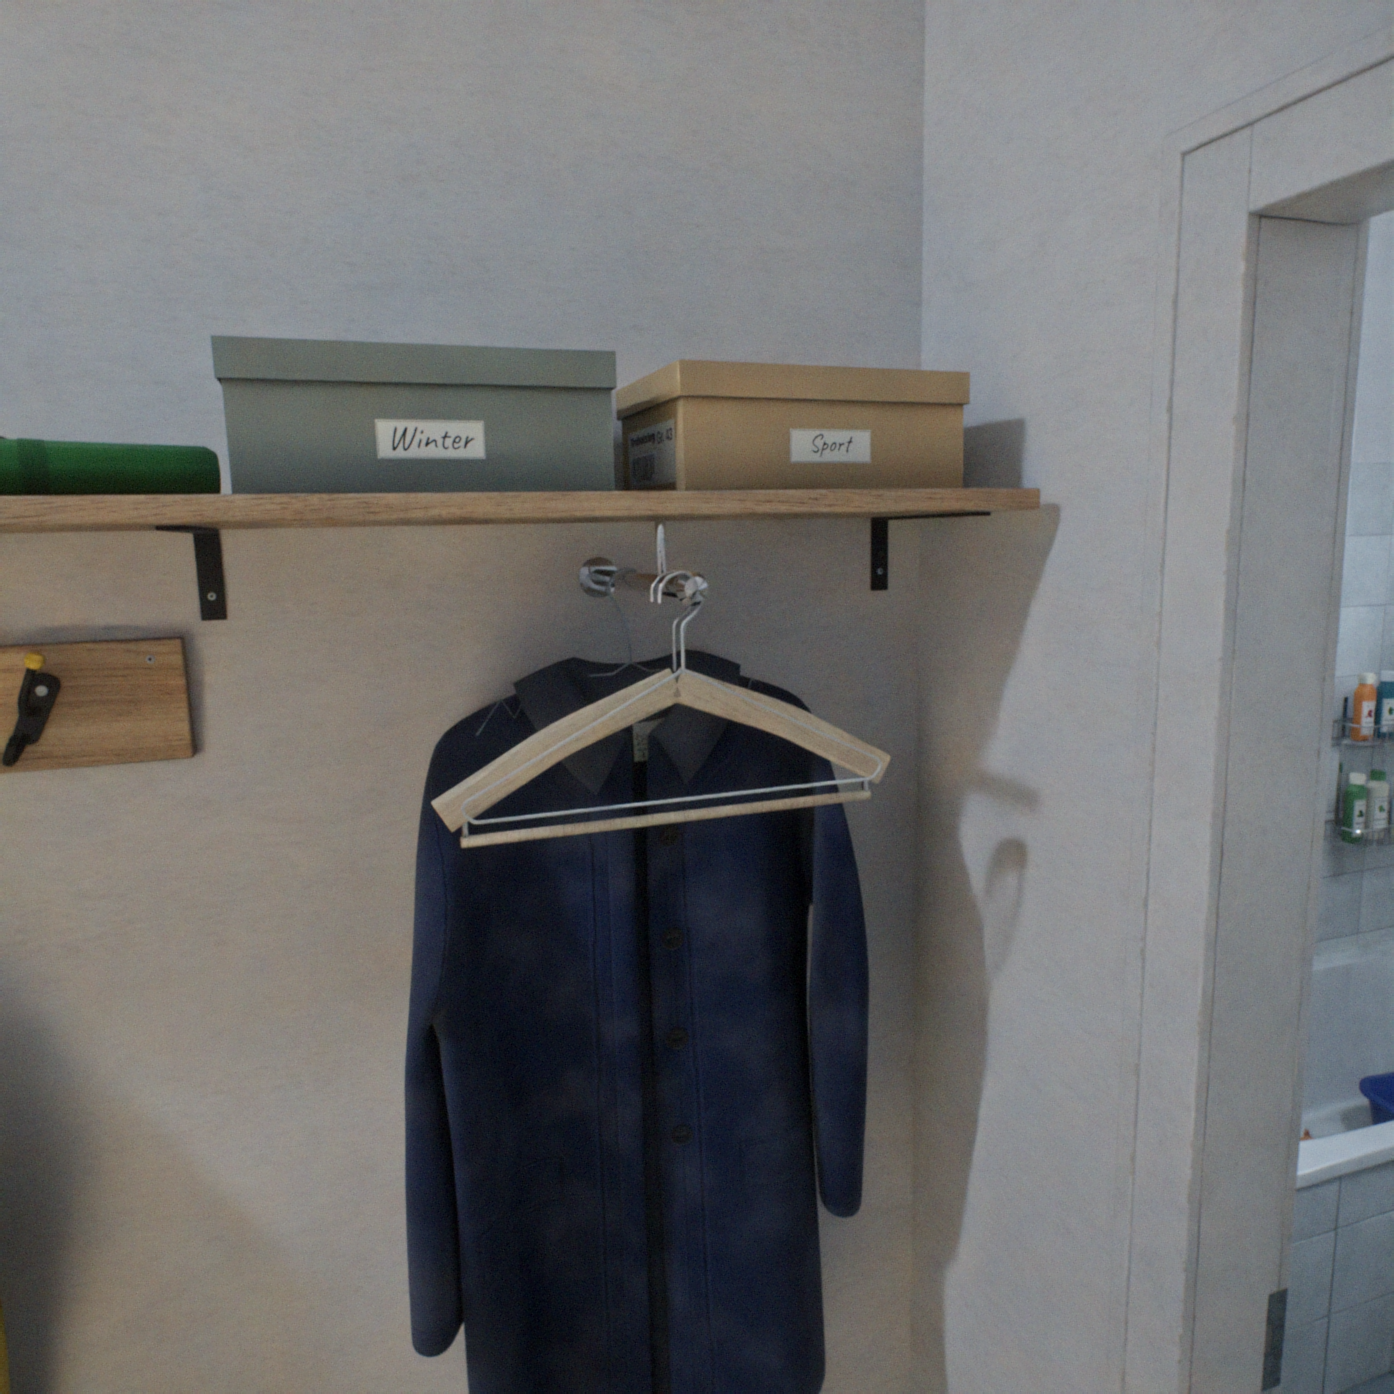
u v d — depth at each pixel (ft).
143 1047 3.528
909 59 3.953
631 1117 3.691
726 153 3.766
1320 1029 9.602
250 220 3.282
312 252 3.355
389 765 3.672
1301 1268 6.692
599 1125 3.718
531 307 3.611
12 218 3.071
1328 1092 9.617
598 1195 3.774
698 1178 3.832
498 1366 3.492
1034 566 3.568
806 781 3.853
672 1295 3.895
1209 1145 3.024
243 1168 3.701
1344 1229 6.783
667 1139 3.793
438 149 3.438
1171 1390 3.154
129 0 3.092
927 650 4.271
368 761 3.645
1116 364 3.125
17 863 3.319
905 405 3.314
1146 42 2.921
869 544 4.192
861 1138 3.878
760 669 4.108
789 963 3.862
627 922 3.554
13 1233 3.473
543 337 3.640
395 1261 3.945
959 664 4.054
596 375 2.927
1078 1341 3.654
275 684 3.505
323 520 2.636
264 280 3.319
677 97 3.678
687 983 3.718
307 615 3.508
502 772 2.853
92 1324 3.602
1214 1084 2.995
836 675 4.227
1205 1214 3.060
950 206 3.884
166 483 2.844
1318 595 2.858
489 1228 3.400
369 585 3.562
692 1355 3.933
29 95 3.043
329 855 3.646
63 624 3.267
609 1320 3.868
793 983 3.895
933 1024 4.449
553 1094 3.696
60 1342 3.574
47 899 3.363
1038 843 3.661
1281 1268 3.271
